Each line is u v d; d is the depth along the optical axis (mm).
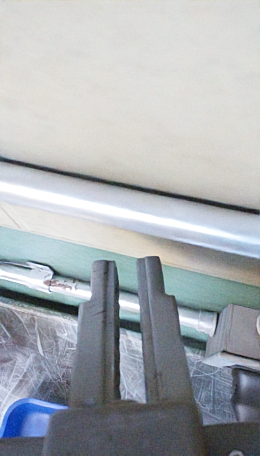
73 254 284
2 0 84
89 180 158
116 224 145
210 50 82
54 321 608
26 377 576
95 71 98
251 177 124
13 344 597
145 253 233
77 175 156
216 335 329
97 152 135
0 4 85
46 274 358
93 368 120
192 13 75
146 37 84
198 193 143
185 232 138
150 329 132
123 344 587
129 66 93
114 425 71
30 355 589
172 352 123
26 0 82
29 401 526
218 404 546
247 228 134
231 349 280
